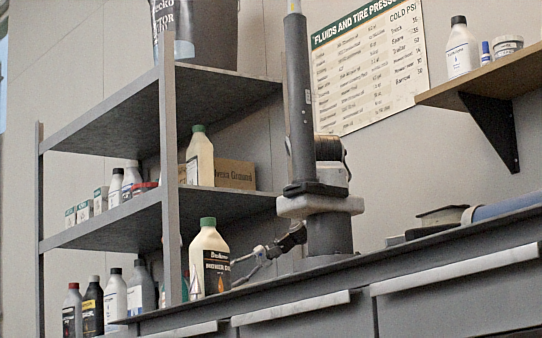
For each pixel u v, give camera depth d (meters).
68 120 4.829
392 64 2.954
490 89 2.481
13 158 5.388
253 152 3.503
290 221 3.207
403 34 2.928
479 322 1.714
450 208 2.499
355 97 3.077
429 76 2.827
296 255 3.184
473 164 2.651
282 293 2.196
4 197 5.442
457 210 2.527
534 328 1.631
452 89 2.467
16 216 5.264
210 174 3.208
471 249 1.757
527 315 1.628
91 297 3.508
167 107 3.065
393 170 2.908
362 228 2.990
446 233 1.741
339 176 2.361
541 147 2.466
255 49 3.564
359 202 2.366
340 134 3.117
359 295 1.981
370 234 2.958
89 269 4.468
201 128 3.274
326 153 2.379
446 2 2.800
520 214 1.622
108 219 3.302
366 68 3.049
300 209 2.293
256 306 2.270
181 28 3.298
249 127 3.541
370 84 3.026
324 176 2.354
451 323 1.769
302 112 2.317
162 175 3.029
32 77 5.285
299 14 2.383
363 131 3.036
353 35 3.117
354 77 3.091
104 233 3.609
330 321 2.045
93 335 3.470
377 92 2.996
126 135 3.784
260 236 3.414
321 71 3.230
